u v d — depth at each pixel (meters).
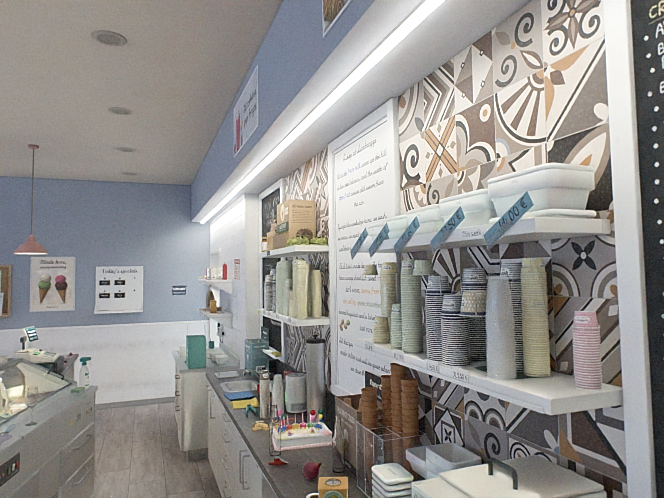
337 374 2.946
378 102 2.355
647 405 1.113
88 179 6.939
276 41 2.597
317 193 3.344
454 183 1.857
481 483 1.198
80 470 3.718
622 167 1.173
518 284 1.398
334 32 1.792
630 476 1.148
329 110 2.460
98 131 4.660
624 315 1.165
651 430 1.113
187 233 7.424
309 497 1.954
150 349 7.137
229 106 4.025
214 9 2.553
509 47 1.580
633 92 1.159
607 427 1.236
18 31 2.749
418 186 2.103
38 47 2.944
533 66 1.481
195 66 3.245
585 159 1.303
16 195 6.670
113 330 6.982
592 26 1.285
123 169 6.328
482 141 1.704
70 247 6.861
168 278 7.290
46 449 3.173
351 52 1.817
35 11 2.546
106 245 7.023
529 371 1.336
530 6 1.494
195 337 5.267
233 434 3.327
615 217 1.189
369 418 2.082
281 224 3.425
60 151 5.376
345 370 2.829
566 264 1.360
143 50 3.004
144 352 7.107
